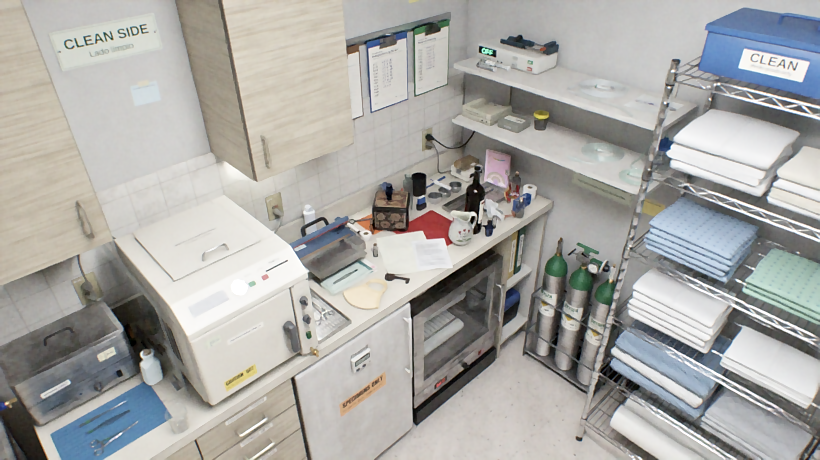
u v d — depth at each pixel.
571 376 2.906
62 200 1.434
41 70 1.286
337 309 2.084
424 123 2.767
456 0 2.581
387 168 2.714
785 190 1.588
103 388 1.786
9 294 1.743
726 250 1.798
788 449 1.945
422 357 2.526
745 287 1.791
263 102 1.725
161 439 1.659
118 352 1.771
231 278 1.643
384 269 2.306
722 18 1.605
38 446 2.030
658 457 2.347
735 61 1.548
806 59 1.423
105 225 1.538
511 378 2.966
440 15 2.541
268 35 1.645
